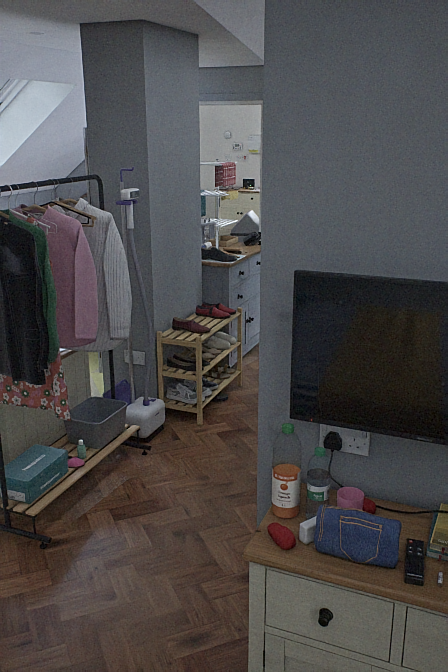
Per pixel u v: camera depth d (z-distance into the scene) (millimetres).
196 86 4221
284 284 1857
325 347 1728
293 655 1739
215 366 4690
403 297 1611
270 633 1747
